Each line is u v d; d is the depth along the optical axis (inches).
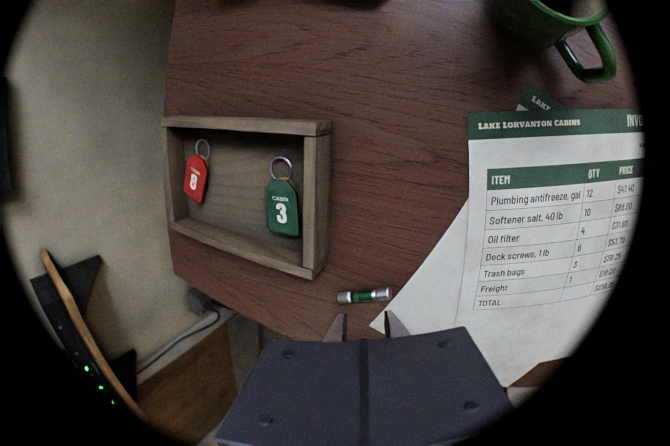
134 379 19.50
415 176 9.09
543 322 7.23
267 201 10.90
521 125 7.32
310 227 9.43
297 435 2.66
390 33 8.73
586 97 6.13
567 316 6.71
